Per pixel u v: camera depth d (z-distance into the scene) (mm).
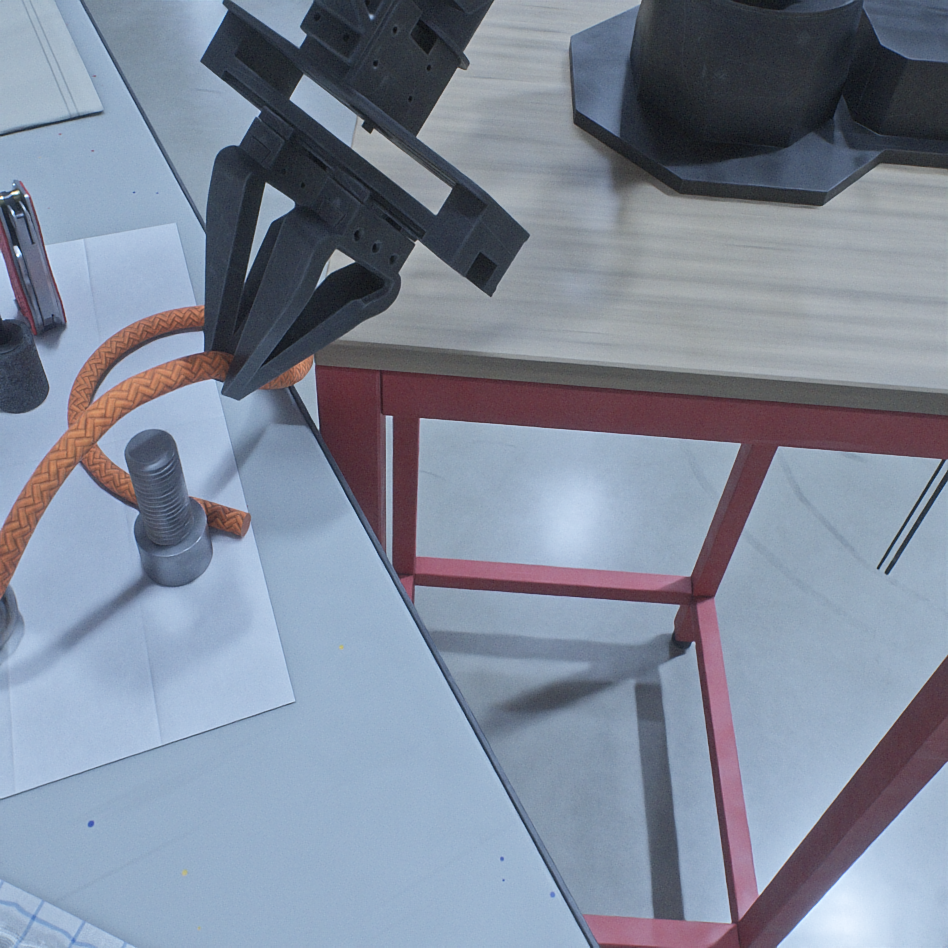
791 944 1198
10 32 661
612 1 682
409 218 321
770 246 515
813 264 508
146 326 483
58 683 370
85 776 349
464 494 1607
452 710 375
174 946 316
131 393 332
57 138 595
